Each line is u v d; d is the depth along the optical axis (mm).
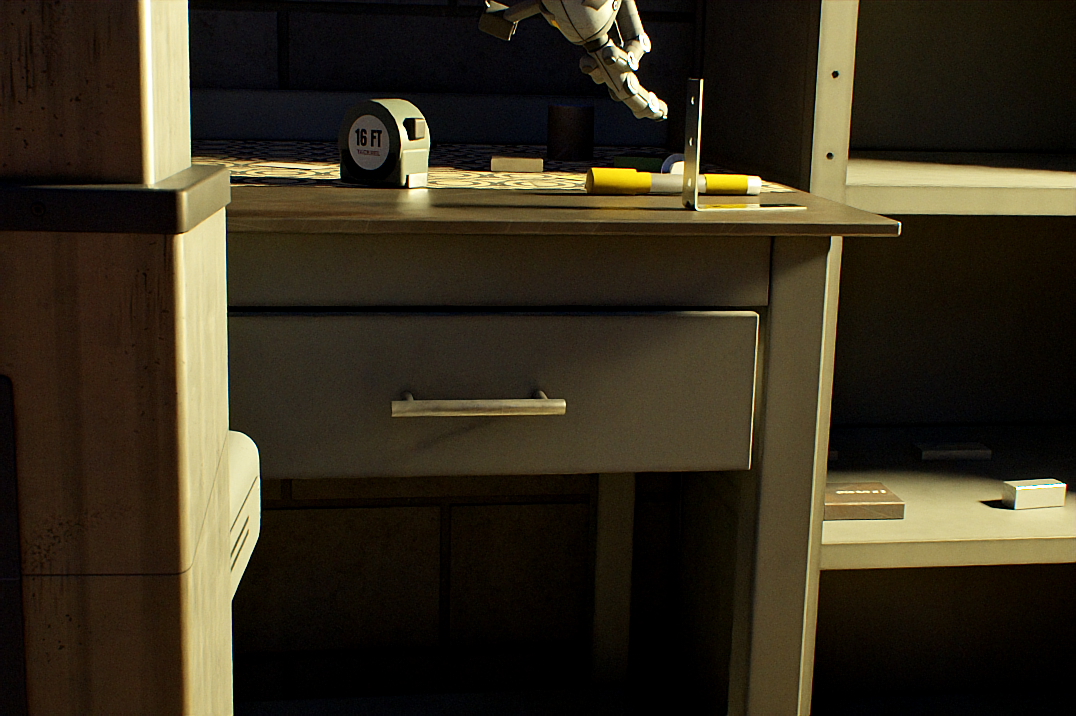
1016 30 1922
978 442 1890
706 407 1191
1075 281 2006
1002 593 2085
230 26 1788
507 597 1991
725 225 1134
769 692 1265
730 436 1199
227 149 1656
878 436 1957
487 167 1519
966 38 1914
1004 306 1998
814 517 1522
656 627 2034
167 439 560
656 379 1180
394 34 1821
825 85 1432
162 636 576
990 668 2106
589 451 1184
